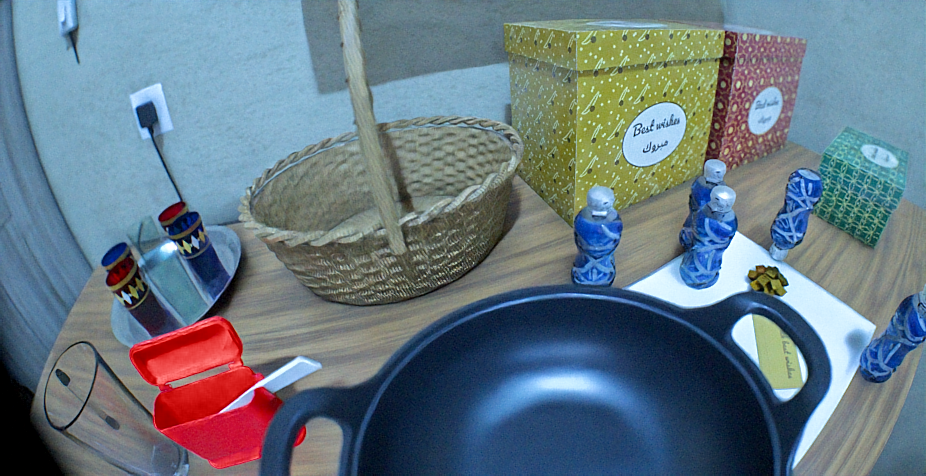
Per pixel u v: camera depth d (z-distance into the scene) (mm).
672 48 381
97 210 288
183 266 316
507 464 168
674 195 476
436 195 498
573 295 234
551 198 460
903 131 390
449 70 540
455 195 494
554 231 421
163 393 107
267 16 381
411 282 304
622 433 183
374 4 448
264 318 273
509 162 346
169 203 382
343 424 128
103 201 295
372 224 246
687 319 199
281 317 280
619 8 626
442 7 494
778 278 278
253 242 390
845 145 372
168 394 110
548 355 238
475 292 333
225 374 146
